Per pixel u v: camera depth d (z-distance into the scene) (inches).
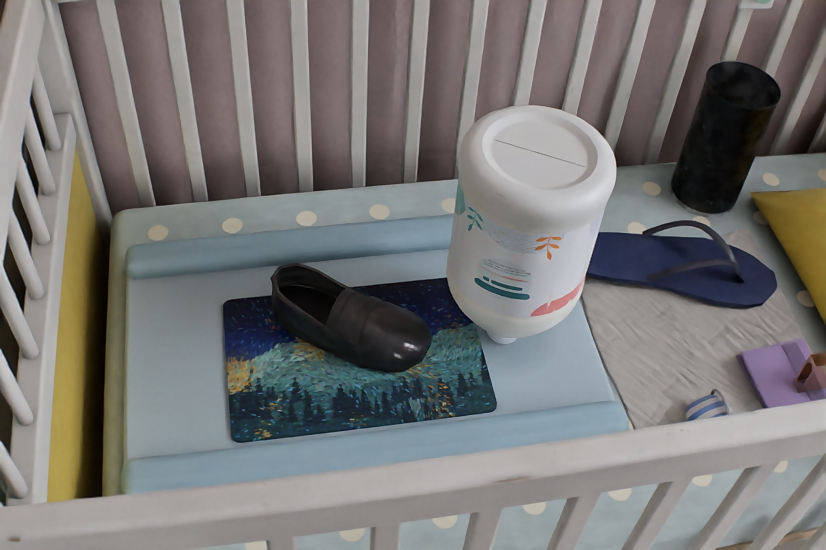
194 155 48.39
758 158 54.45
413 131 50.02
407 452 38.41
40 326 35.46
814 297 46.05
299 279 43.19
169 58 43.45
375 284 45.19
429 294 44.81
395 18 45.75
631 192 51.57
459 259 37.90
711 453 25.08
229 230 47.82
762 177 53.20
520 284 36.54
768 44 51.34
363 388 41.11
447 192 50.61
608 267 46.42
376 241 46.03
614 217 50.20
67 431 37.63
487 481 23.84
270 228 48.10
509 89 50.73
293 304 40.98
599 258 46.76
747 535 40.45
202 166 49.24
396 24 46.05
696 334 45.27
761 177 53.21
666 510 28.37
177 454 37.85
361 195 50.05
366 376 41.54
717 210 50.35
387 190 50.42
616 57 50.25
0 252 29.91
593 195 33.79
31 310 35.93
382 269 45.83
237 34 43.12
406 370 41.88
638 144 55.90
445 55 48.13
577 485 24.93
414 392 41.15
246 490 23.12
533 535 37.92
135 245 44.85
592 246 37.05
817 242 47.37
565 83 51.09
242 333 42.62
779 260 48.95
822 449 26.56
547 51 49.11
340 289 42.69
